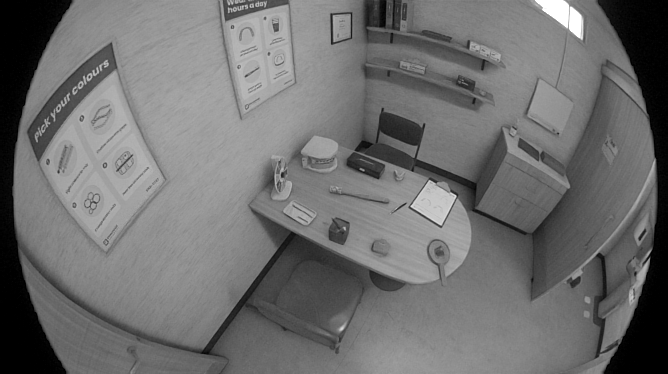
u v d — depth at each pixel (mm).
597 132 712
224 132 910
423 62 1702
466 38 1309
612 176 504
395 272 976
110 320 428
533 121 1380
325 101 1612
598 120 670
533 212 1546
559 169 1194
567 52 675
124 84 376
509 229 1904
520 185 1503
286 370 1191
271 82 1037
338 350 1190
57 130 167
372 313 1503
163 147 641
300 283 1199
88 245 366
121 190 501
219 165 955
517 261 1638
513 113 1486
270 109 1130
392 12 1309
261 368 1183
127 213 544
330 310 1093
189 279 946
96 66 238
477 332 1269
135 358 408
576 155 1118
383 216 1190
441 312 1450
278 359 1248
